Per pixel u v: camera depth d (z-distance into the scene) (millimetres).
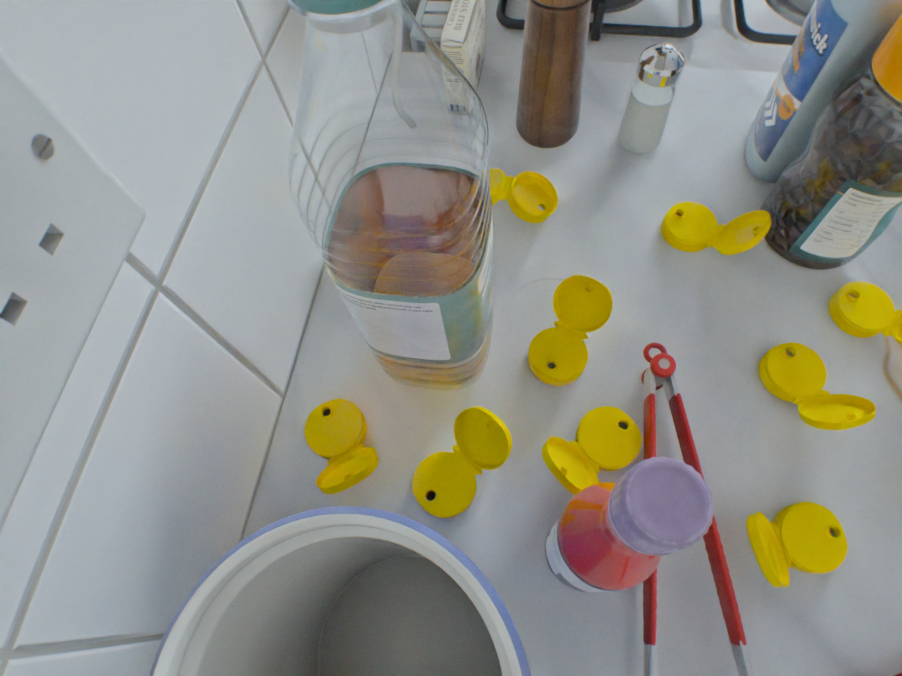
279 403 364
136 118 206
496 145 455
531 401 356
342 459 338
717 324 370
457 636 290
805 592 295
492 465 326
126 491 224
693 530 143
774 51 514
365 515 174
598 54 527
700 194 418
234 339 298
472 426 329
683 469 151
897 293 370
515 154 449
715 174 426
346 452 339
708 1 553
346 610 300
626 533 153
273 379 351
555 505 326
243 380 313
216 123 258
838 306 357
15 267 130
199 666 173
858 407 315
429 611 297
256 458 339
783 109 366
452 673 283
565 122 425
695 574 304
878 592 292
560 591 305
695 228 391
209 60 246
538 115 419
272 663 231
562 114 417
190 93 236
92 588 209
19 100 125
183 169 238
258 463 343
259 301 321
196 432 271
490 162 447
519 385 361
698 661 285
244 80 277
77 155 145
